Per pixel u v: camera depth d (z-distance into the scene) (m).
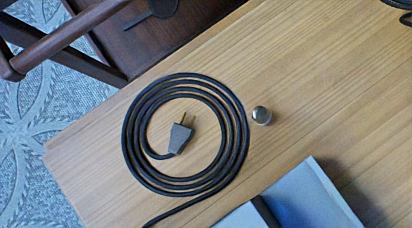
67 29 0.526
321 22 0.516
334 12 0.518
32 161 1.237
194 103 0.500
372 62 0.507
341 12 0.518
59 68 1.285
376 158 0.487
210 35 0.538
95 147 0.493
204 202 0.481
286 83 0.503
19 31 0.608
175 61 0.532
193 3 1.041
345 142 0.491
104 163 0.489
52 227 1.204
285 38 0.513
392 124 0.494
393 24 0.515
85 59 0.792
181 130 0.477
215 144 0.492
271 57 0.509
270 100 0.500
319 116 0.496
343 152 0.489
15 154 1.241
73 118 1.258
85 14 0.529
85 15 0.529
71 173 0.488
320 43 0.511
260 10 0.519
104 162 0.489
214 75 0.506
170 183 0.485
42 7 1.319
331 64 0.507
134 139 0.488
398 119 0.495
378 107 0.497
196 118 0.497
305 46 0.511
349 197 0.480
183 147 0.484
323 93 0.501
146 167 0.482
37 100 1.268
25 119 1.259
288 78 0.504
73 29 0.528
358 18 0.516
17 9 1.318
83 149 0.492
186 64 0.509
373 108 0.497
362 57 0.508
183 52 0.534
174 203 0.481
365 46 0.510
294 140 0.492
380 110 0.497
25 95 1.271
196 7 1.039
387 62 0.507
